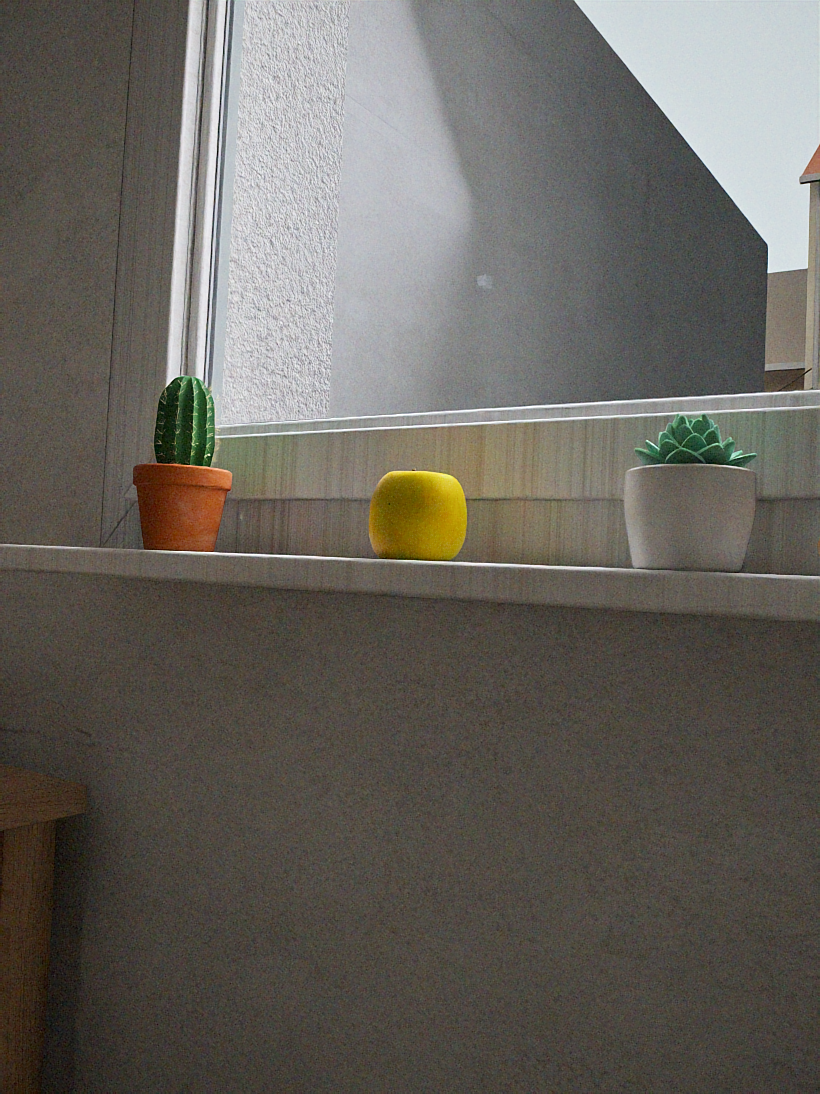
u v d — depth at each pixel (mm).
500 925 799
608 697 756
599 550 766
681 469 595
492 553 819
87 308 1131
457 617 835
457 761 829
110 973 1058
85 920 1085
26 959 1009
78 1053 1083
